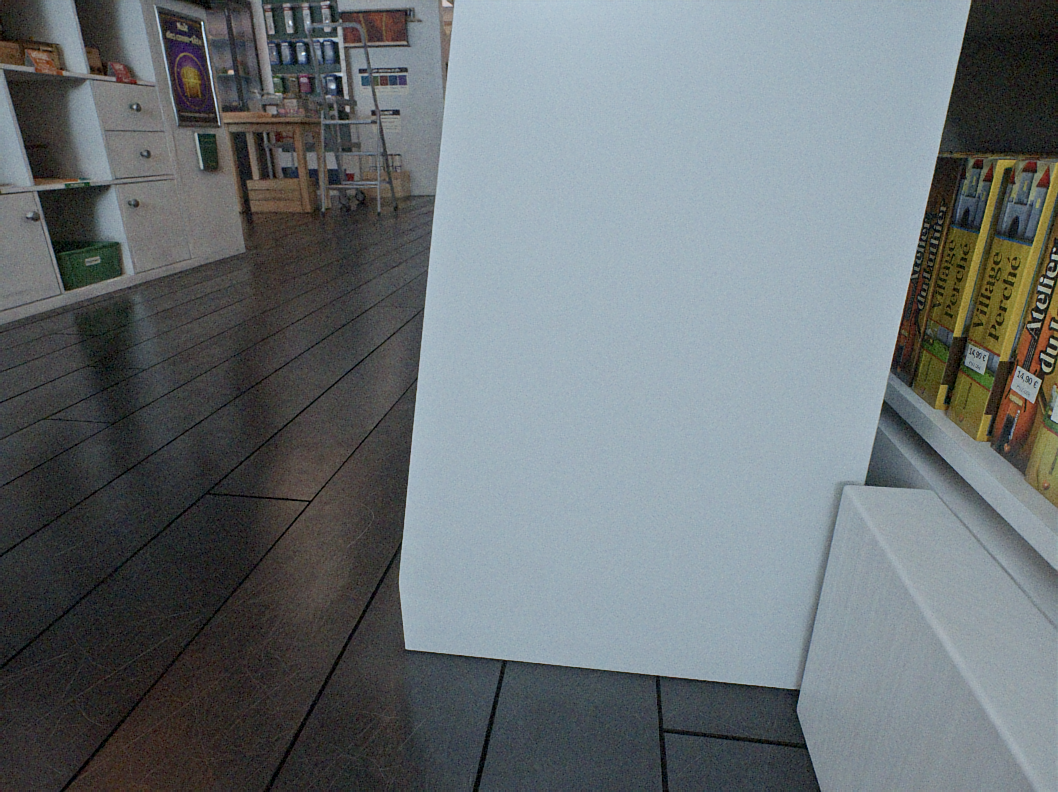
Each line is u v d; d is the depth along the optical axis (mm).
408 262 2875
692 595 603
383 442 1156
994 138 774
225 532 891
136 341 1754
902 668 396
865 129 438
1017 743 290
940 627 360
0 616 733
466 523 609
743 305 495
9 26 2169
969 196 496
